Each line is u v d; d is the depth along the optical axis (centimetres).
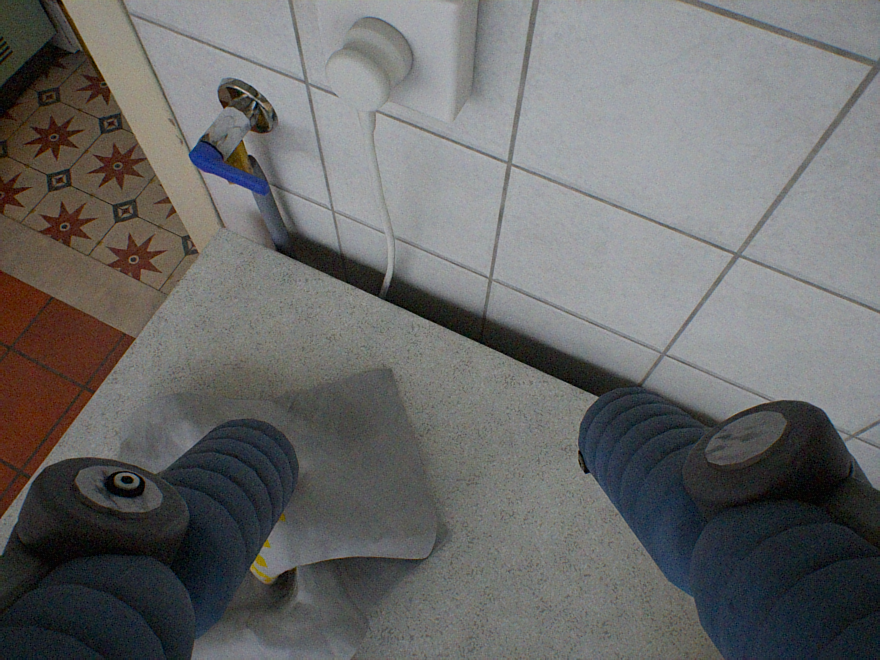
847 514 5.8
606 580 53.2
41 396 148.0
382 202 47.6
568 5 33.6
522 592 52.7
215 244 65.7
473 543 54.2
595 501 55.8
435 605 52.2
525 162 44.5
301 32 44.0
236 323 62.2
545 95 39.1
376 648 50.9
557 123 40.4
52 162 175.0
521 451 57.5
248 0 43.8
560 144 41.7
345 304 63.2
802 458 6.2
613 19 33.1
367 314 62.7
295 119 52.4
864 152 32.8
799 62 30.7
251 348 61.1
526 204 48.1
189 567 7.2
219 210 72.7
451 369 60.5
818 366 48.0
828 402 51.0
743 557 5.8
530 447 57.6
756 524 5.9
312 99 49.4
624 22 33.0
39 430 144.7
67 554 6.2
